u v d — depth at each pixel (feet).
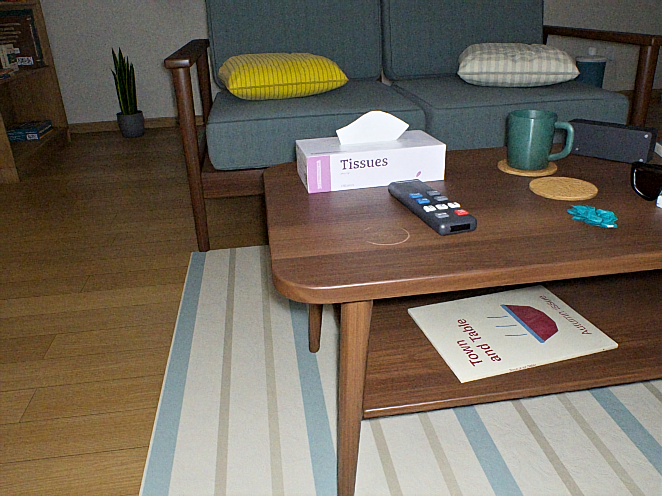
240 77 5.118
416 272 1.968
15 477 2.865
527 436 2.998
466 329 2.986
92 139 10.207
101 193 7.222
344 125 4.981
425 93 5.636
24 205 6.895
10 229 6.152
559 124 2.862
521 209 2.499
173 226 6.059
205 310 4.352
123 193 7.187
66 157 9.046
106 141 10.008
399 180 2.876
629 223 2.310
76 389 3.525
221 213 6.378
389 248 2.162
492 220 2.390
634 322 3.032
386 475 2.790
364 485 2.737
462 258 2.059
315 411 3.245
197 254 5.324
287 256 2.127
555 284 3.459
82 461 2.959
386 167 2.829
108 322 4.265
